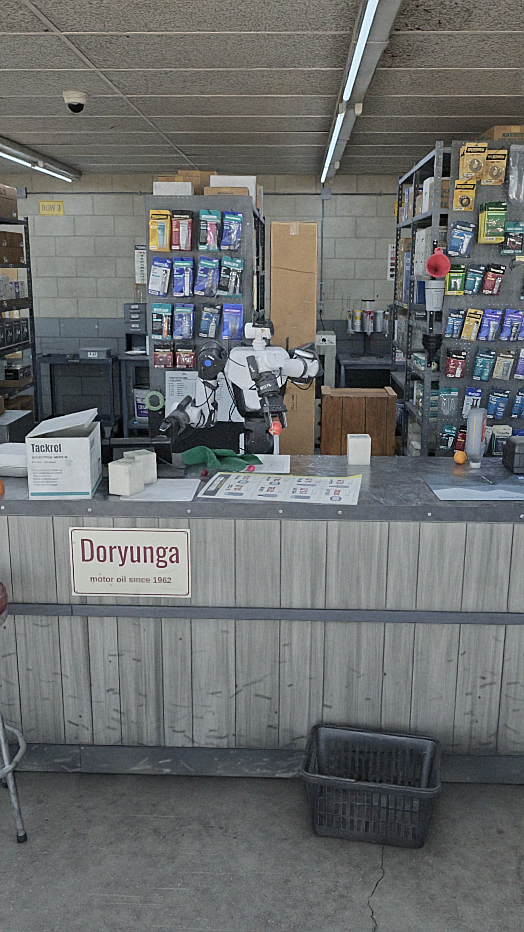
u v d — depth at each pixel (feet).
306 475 9.955
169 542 8.891
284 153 21.823
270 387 10.359
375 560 8.862
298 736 9.377
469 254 15.293
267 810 8.924
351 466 10.419
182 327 15.339
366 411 19.473
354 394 19.722
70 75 13.073
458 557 8.821
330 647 9.112
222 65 12.316
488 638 9.022
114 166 24.820
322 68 12.463
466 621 8.930
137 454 9.417
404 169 25.213
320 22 10.123
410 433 18.823
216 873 7.992
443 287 15.443
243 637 9.121
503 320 15.850
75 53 11.684
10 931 7.281
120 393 28.432
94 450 9.156
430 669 9.130
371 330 26.439
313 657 9.147
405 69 12.452
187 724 9.391
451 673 9.133
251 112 15.989
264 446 12.143
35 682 9.337
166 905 7.588
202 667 9.222
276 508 8.769
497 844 8.419
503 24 10.170
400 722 9.292
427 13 9.765
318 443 26.740
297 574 8.930
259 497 8.957
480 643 9.039
